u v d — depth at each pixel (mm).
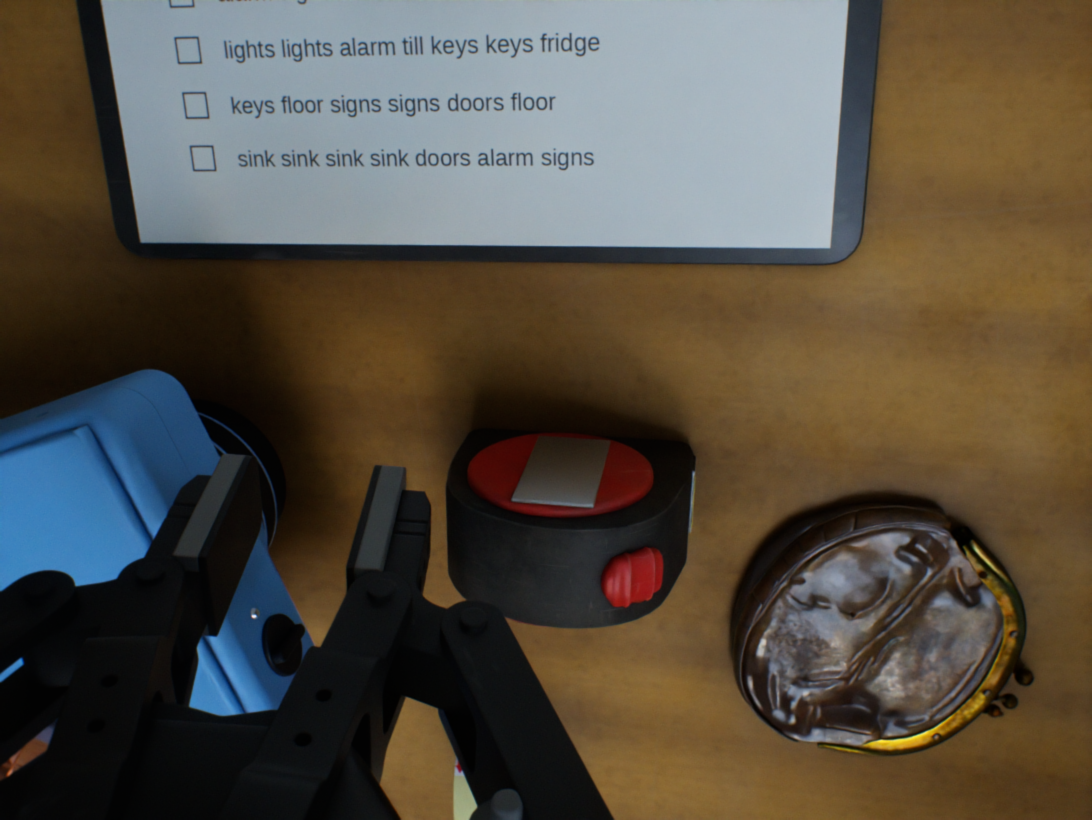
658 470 298
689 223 293
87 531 245
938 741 335
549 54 283
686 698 355
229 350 334
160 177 312
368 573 197
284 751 156
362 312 323
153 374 266
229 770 159
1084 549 315
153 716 168
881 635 322
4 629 178
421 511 222
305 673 169
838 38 271
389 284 318
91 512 243
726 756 361
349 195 306
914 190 286
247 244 317
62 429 241
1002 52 270
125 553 246
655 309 308
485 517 272
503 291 314
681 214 293
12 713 187
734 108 281
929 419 308
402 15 285
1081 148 275
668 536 279
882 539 310
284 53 294
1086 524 312
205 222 315
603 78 283
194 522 207
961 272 291
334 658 172
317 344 329
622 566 265
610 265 306
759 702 339
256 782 148
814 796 361
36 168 322
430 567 352
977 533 318
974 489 313
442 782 384
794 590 321
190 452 264
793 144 282
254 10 291
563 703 363
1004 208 284
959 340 298
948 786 352
